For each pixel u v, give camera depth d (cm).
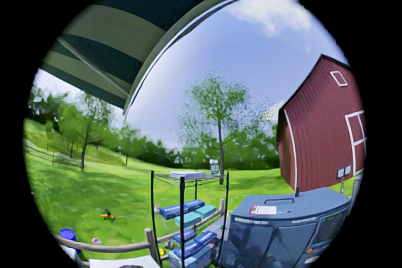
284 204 65.6
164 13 10.3
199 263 44.6
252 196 126.2
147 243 58.3
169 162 4994.0
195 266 40.0
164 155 4857.8
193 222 54.5
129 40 16.8
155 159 4595.8
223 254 62.9
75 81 22.3
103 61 20.9
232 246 61.9
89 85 30.7
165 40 18.0
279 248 26.2
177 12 10.6
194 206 81.1
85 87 30.8
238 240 61.9
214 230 97.0
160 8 8.3
